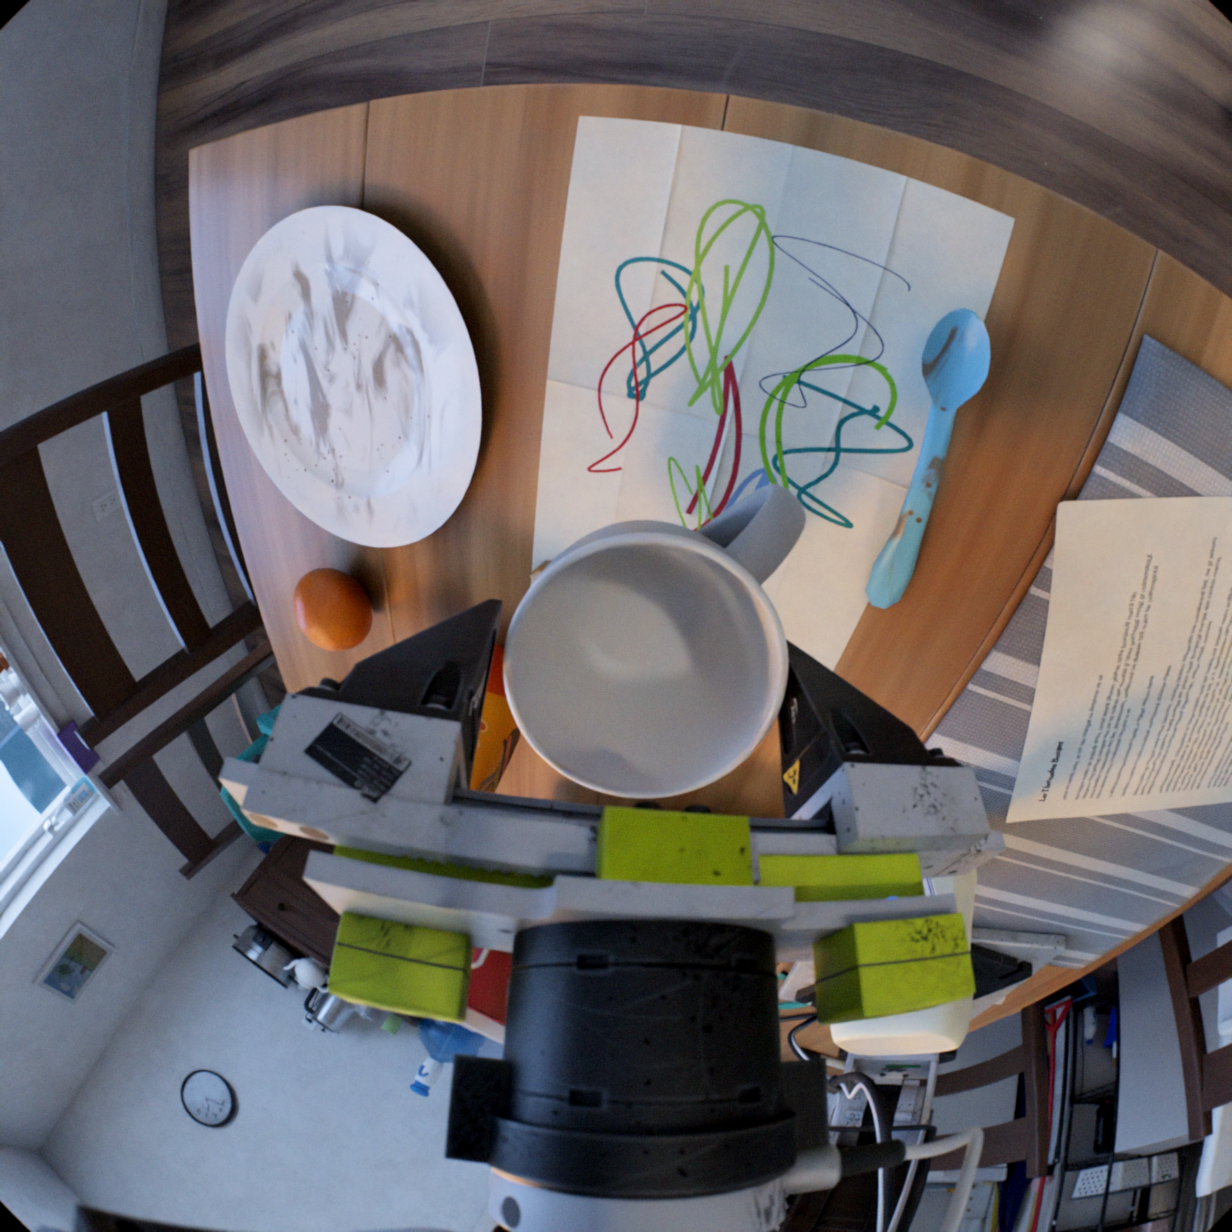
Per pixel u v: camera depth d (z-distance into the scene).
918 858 0.126
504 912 0.098
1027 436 0.186
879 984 0.093
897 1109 0.296
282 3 0.635
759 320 0.203
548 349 0.241
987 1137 0.555
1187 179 0.404
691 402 0.233
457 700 0.133
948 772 0.135
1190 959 0.389
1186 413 0.145
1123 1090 0.696
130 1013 1.644
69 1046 1.240
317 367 0.283
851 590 0.256
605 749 0.203
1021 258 0.150
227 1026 1.792
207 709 0.872
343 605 0.345
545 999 0.089
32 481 0.372
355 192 0.218
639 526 0.171
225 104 0.823
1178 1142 0.520
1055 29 0.365
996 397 0.184
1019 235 0.145
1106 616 0.205
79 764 1.380
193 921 2.104
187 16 0.646
